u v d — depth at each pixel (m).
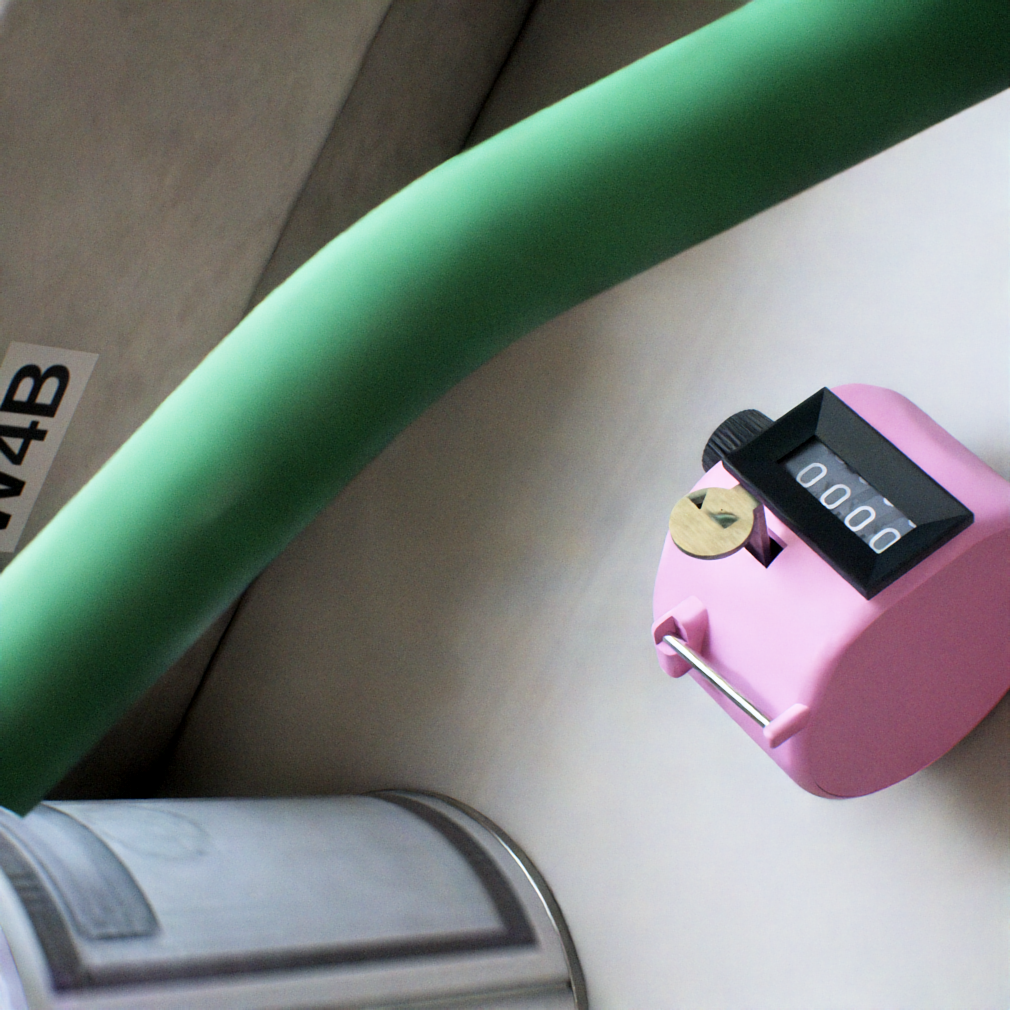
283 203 0.333
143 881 0.298
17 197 0.302
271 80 0.318
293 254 0.371
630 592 0.344
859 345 0.318
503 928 0.338
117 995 0.281
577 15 0.360
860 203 0.319
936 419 0.308
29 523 0.338
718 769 0.330
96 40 0.295
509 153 0.138
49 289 0.315
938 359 0.308
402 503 0.380
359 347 0.132
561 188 0.137
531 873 0.351
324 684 0.391
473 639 0.367
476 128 0.376
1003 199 0.303
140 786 0.425
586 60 0.358
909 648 0.270
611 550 0.347
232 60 0.311
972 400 0.304
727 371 0.334
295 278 0.135
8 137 0.295
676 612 0.276
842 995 0.312
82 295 0.319
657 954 0.335
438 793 0.368
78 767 0.411
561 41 0.362
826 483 0.276
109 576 0.130
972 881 0.299
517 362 0.364
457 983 0.325
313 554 0.395
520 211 0.136
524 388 0.363
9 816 0.301
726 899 0.327
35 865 0.289
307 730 0.393
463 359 0.136
